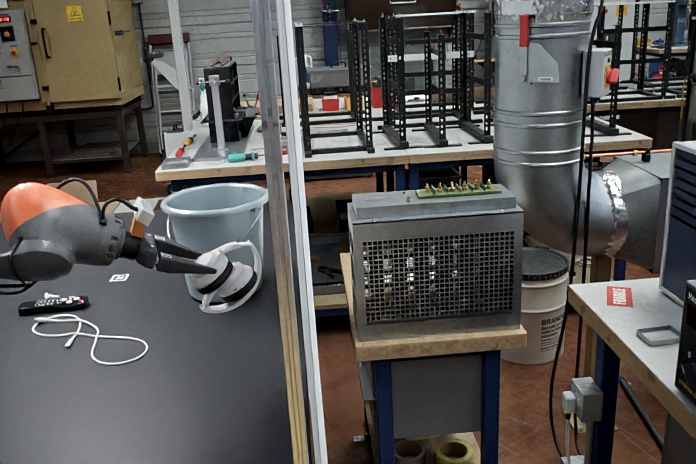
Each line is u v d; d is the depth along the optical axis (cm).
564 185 199.6
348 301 188.0
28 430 128.7
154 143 763.8
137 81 709.3
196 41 732.8
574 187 200.9
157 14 721.6
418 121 362.6
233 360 150.7
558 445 221.6
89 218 119.8
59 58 625.3
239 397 136.1
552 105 191.7
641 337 123.5
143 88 733.6
